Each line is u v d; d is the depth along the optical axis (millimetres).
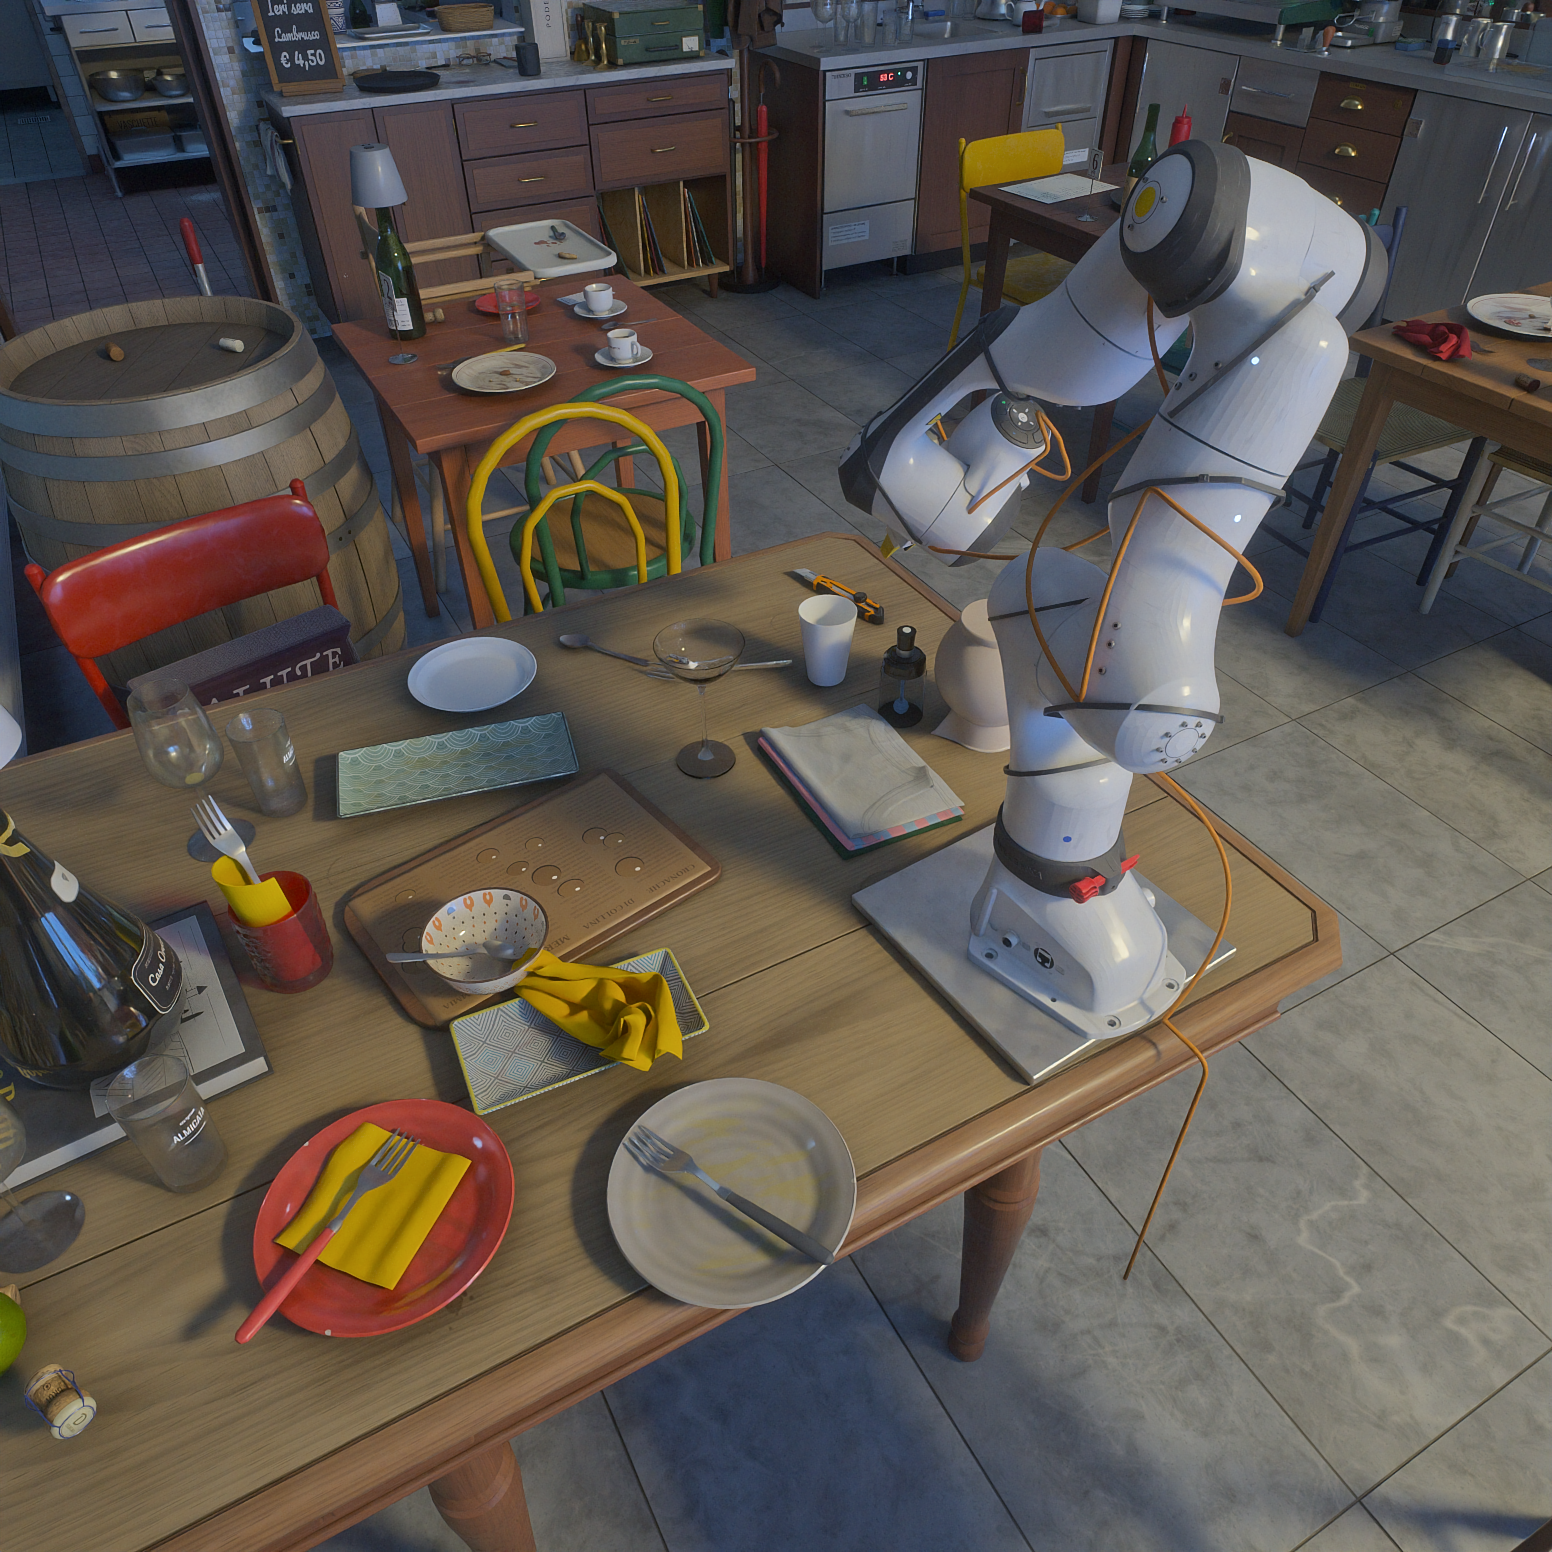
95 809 1366
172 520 2022
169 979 1038
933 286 5114
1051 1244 1735
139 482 1981
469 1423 851
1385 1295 1671
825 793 1343
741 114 4719
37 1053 973
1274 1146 1856
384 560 2411
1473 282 4092
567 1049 1088
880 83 4607
